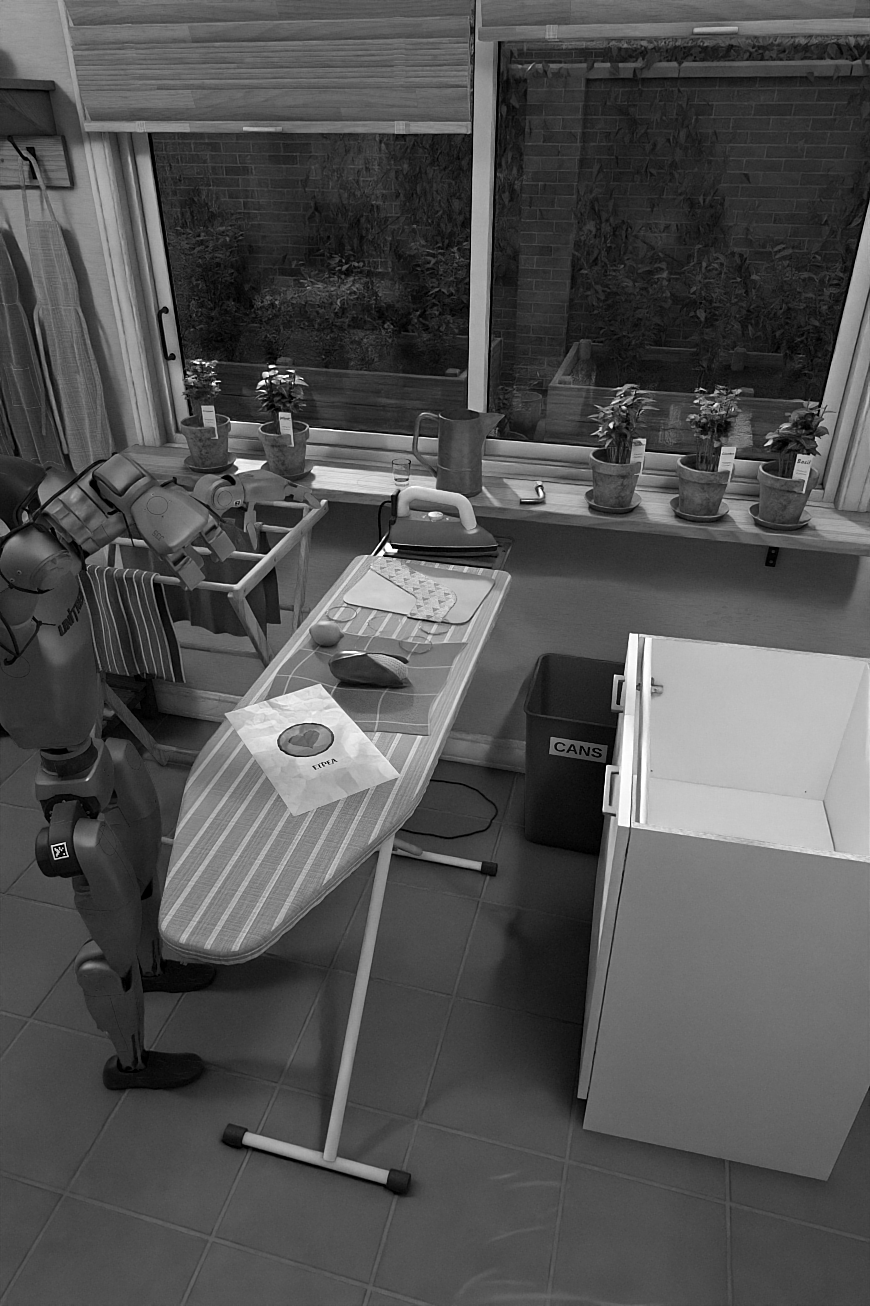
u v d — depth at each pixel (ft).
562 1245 5.156
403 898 7.455
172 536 3.588
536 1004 6.562
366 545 8.066
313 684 5.050
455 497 6.462
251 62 6.110
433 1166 5.545
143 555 7.040
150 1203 5.353
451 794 8.607
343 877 3.845
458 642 5.457
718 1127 5.429
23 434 8.238
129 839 5.779
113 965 5.319
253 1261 5.082
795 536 6.345
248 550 6.748
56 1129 5.745
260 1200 5.369
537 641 8.119
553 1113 5.841
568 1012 6.503
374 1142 5.674
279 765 4.411
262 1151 5.624
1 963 6.876
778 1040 4.904
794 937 4.480
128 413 8.001
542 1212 5.311
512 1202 5.360
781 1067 5.015
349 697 4.939
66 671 4.495
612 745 7.156
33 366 7.881
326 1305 4.893
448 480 6.907
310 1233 5.210
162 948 6.597
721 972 4.725
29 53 6.620
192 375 7.185
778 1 5.240
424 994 6.636
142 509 3.600
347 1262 5.078
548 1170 5.524
